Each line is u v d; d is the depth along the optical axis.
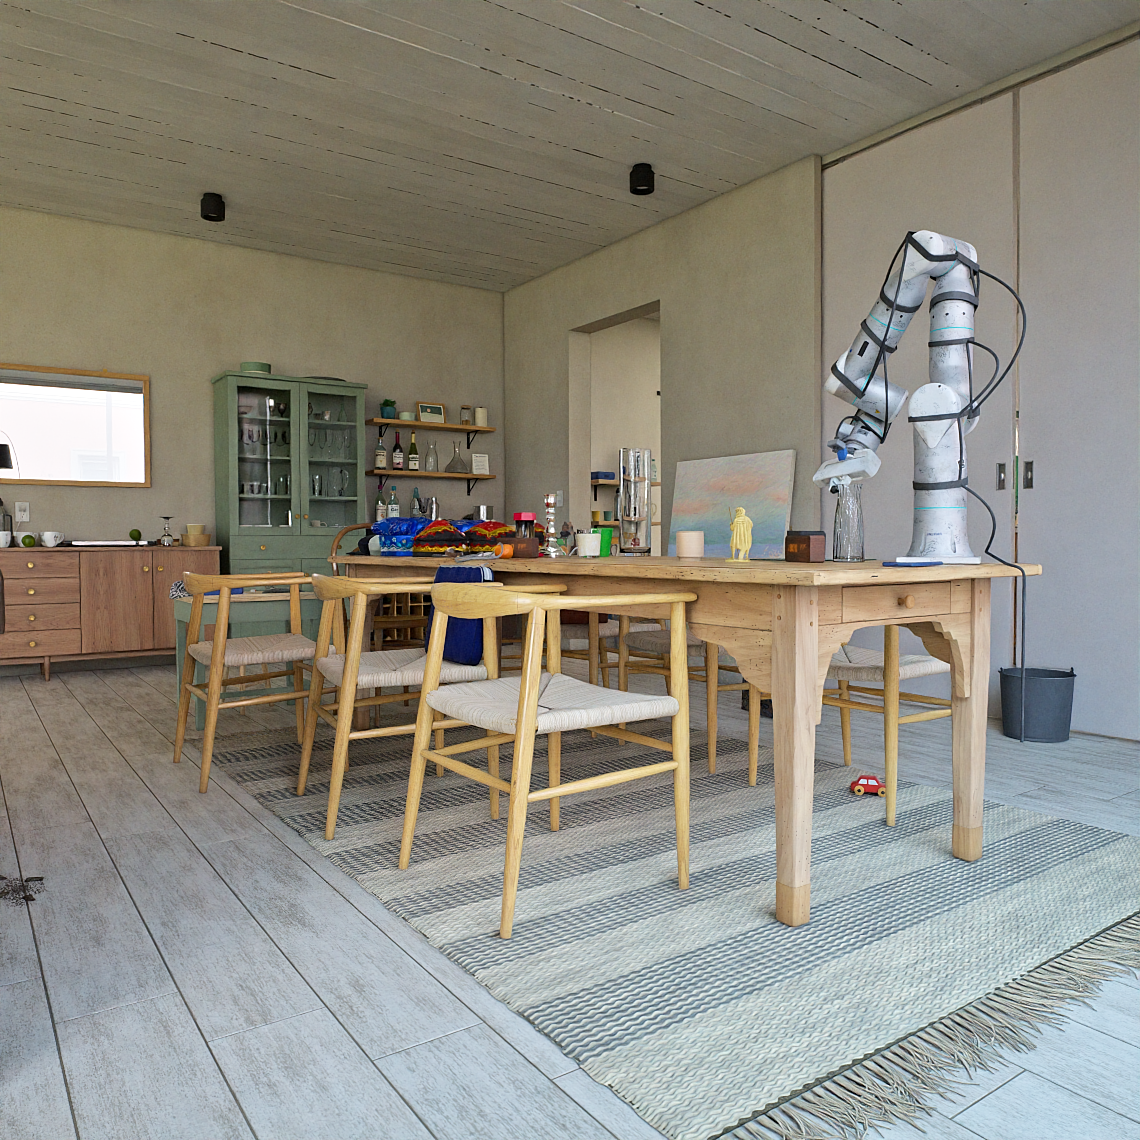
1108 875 2.161
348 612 6.389
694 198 5.429
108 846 2.423
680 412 5.717
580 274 6.577
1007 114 3.987
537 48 3.759
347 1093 1.331
